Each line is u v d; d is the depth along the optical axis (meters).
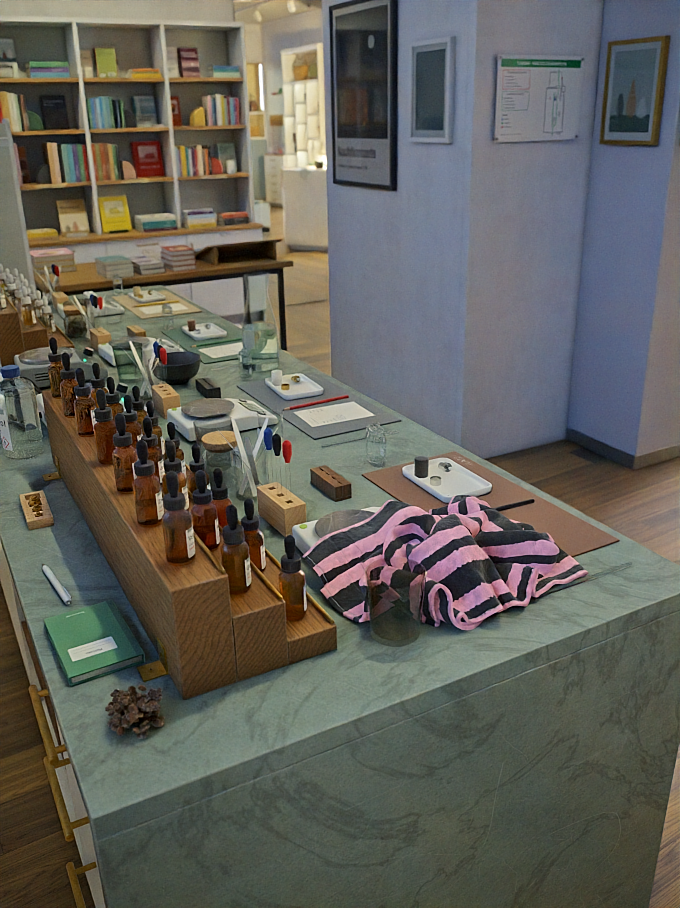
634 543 1.235
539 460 3.869
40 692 1.155
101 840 0.781
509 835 1.105
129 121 5.822
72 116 5.848
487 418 3.822
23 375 1.975
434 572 1.065
